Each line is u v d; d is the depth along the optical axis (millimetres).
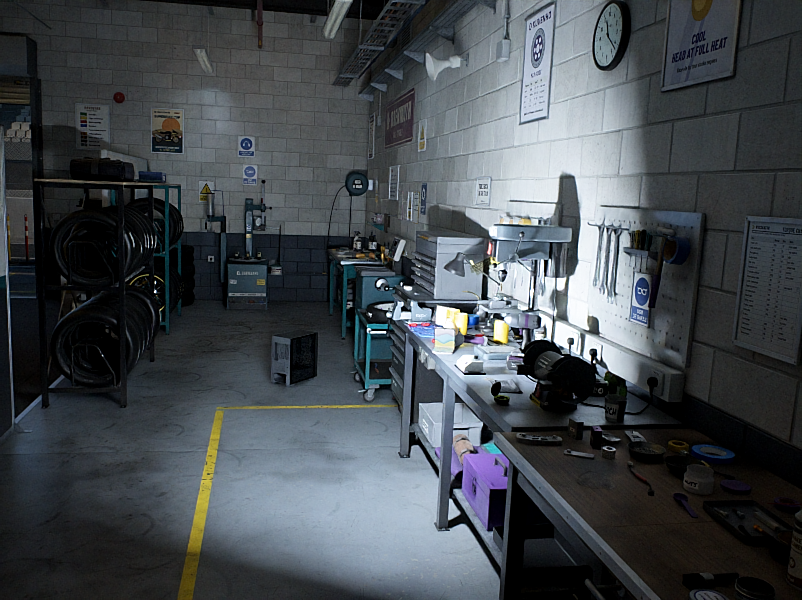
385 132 9126
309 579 3120
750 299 2270
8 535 3378
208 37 9854
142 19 9818
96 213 5187
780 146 2157
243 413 5368
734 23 2366
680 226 2638
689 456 2257
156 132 10072
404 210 7873
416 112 7326
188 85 10058
